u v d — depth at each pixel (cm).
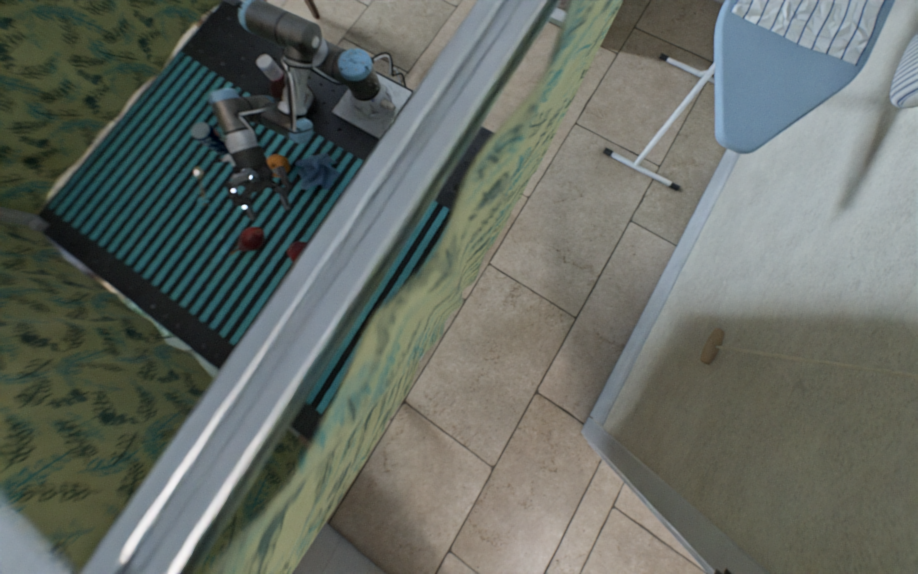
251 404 14.9
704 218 167.4
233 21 135.4
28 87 104.7
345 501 159.0
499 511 154.3
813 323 87.3
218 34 134.4
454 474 158.8
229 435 15.2
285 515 24.4
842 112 121.5
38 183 118.8
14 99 103.9
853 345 75.9
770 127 97.1
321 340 15.3
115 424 70.8
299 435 166.6
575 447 158.2
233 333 107.1
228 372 15.2
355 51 102.7
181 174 121.0
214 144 114.4
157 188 120.4
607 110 196.1
